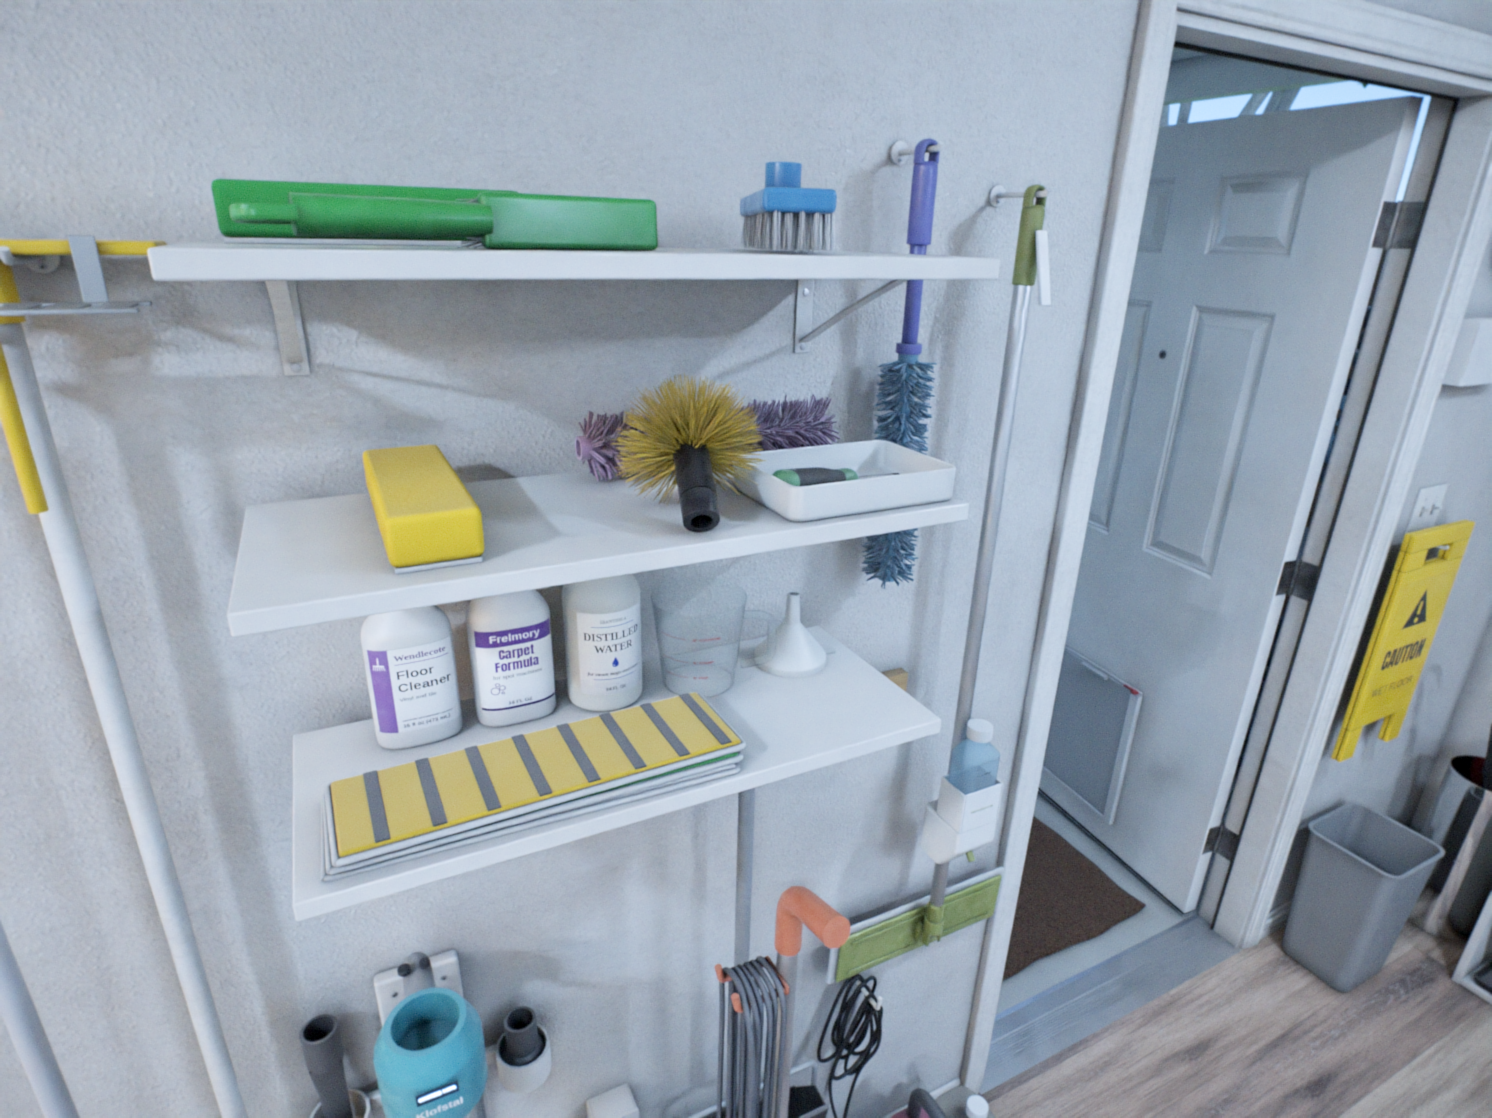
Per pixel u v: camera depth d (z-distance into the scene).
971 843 1.283
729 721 0.899
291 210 0.499
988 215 1.066
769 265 0.642
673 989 1.284
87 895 0.845
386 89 0.732
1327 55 1.249
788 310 0.983
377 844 0.668
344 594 0.584
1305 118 1.762
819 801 1.290
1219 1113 1.794
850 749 0.863
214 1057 0.901
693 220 0.896
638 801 0.769
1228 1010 2.040
